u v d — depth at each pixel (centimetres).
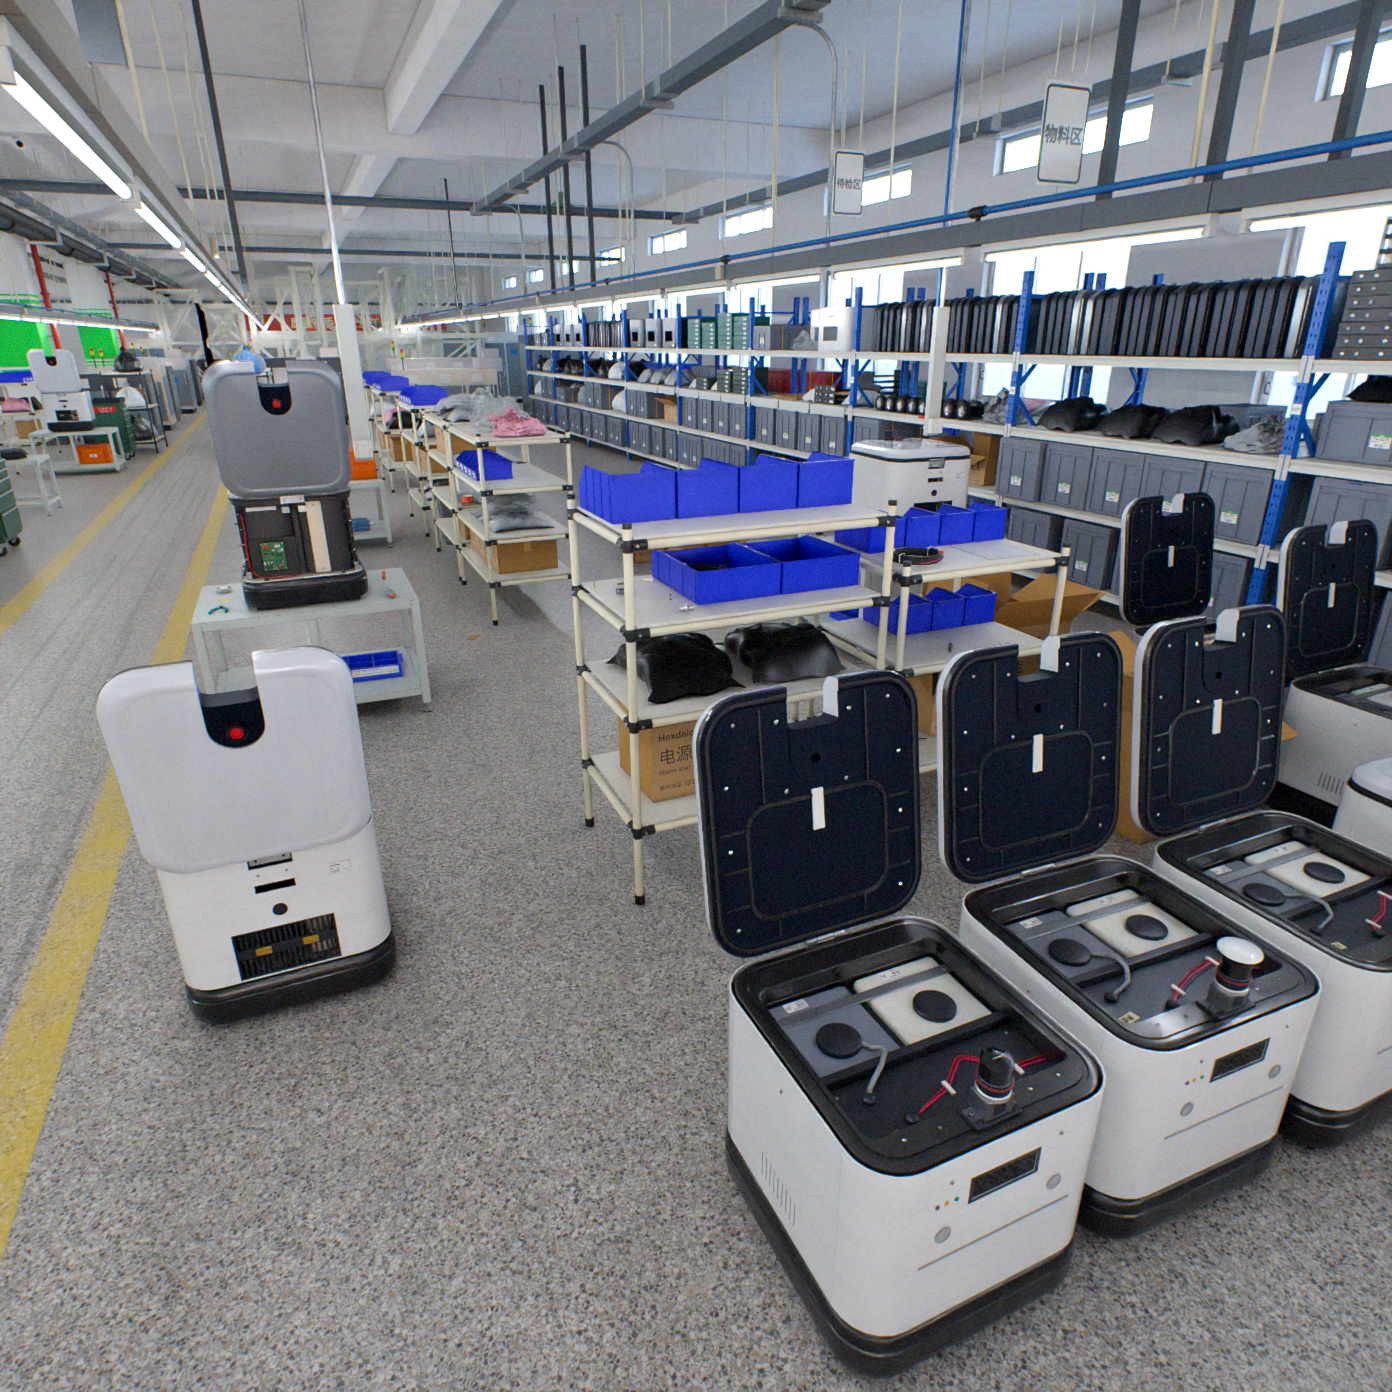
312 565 428.8
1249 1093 184.9
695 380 1169.4
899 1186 144.0
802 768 190.5
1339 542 349.5
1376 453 445.7
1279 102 715.3
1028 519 644.4
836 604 294.3
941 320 542.3
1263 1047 181.1
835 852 198.1
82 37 125.1
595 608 294.5
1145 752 229.5
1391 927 210.1
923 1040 174.7
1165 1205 186.4
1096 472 584.9
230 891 235.7
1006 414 666.3
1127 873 224.9
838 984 193.9
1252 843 240.4
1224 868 234.1
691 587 292.1
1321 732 334.5
